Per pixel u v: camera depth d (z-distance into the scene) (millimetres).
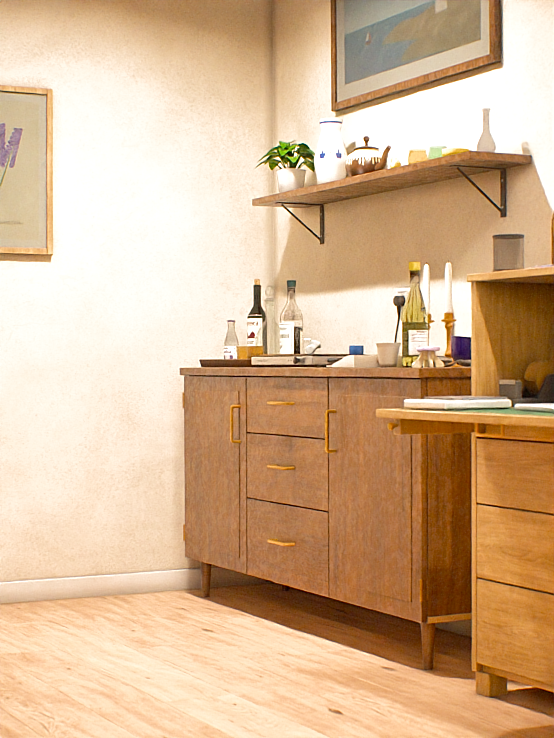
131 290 5532
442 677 4019
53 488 5395
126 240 5522
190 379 5411
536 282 3851
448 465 4087
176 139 5613
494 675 3778
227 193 5712
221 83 5698
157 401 5582
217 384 5206
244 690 3871
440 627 4762
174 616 5018
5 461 5312
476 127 4587
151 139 5566
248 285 5755
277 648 4446
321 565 4550
